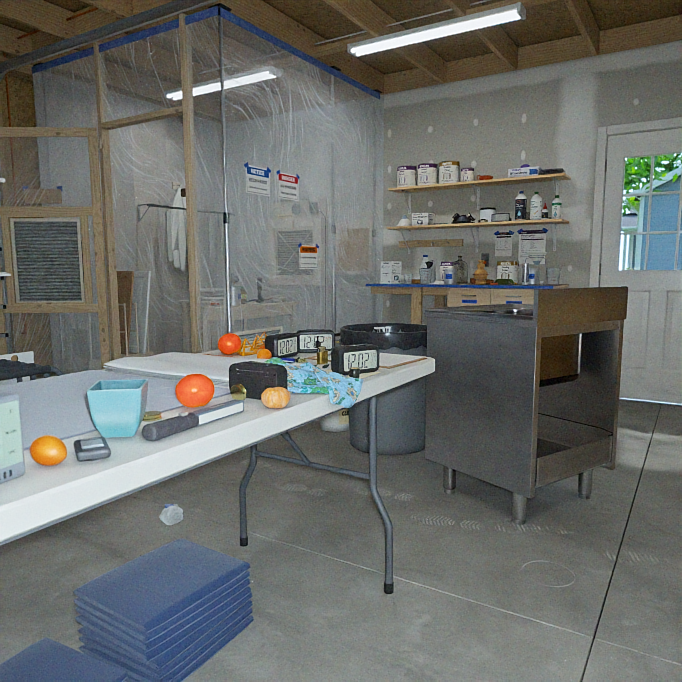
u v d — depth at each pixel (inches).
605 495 103.48
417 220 199.11
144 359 66.07
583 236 179.22
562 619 67.00
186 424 40.44
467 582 74.99
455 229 200.61
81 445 34.68
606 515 95.11
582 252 179.92
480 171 193.76
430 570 78.01
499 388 90.40
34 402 49.15
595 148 174.65
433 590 73.16
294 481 110.97
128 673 56.34
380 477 112.90
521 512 91.24
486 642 62.94
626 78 168.27
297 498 102.73
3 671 53.04
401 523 92.46
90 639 59.43
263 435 44.54
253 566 79.27
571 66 175.53
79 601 59.38
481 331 92.53
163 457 36.16
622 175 171.47
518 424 87.90
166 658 55.11
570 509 97.54
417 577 76.26
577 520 93.28
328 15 160.50
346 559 81.07
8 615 68.25
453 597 71.58
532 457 86.57
